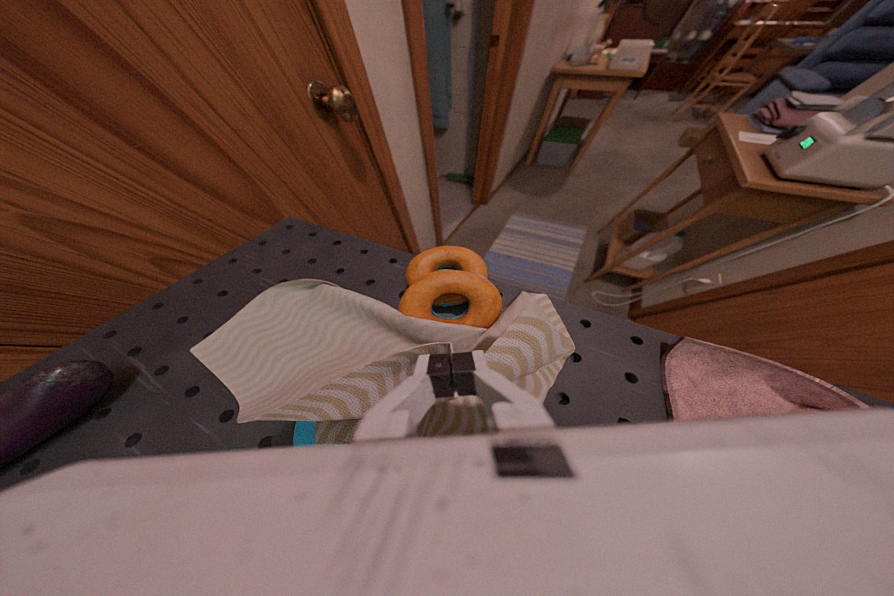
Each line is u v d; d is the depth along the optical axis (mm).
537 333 104
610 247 1118
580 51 1252
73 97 176
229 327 203
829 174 454
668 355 175
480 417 153
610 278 1209
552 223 1500
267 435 154
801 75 1556
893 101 359
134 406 166
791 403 155
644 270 1020
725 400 157
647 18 2856
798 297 525
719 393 160
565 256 1309
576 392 166
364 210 537
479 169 1365
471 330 157
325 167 393
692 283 824
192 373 181
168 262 275
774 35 2579
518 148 1686
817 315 480
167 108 217
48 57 162
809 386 145
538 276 1220
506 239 1410
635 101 3117
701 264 838
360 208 522
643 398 163
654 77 3313
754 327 574
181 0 196
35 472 144
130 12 179
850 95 661
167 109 218
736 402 156
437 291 158
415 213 771
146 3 183
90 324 244
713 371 169
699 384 164
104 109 190
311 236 291
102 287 238
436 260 211
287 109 302
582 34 1643
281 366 181
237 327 203
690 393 160
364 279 237
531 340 103
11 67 153
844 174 446
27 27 152
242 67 247
